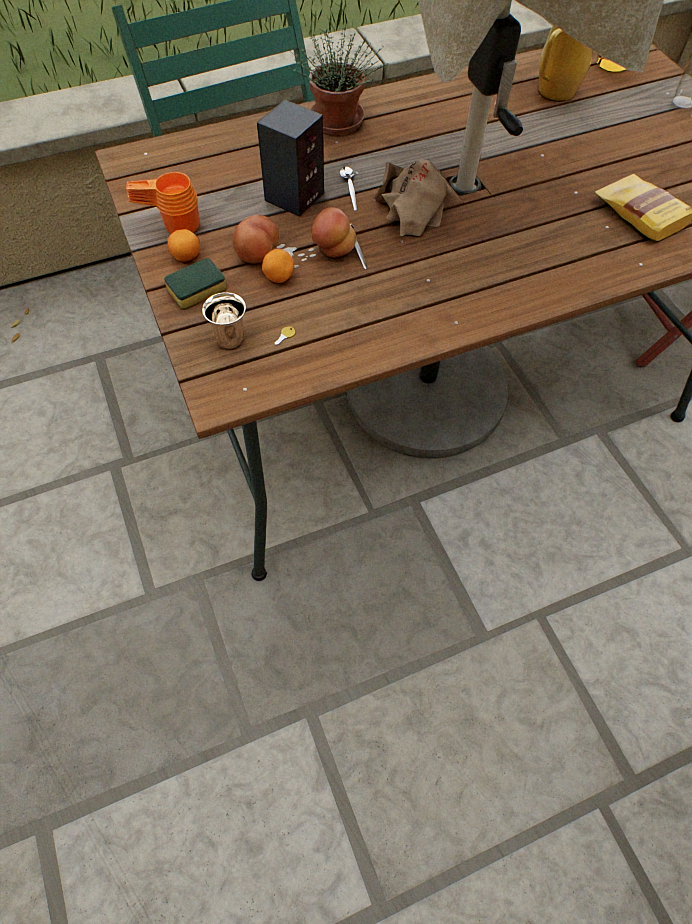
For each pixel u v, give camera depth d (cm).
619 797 148.6
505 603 171.0
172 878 139.9
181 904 137.6
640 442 196.4
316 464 191.8
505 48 114.8
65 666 162.0
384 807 147.0
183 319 121.9
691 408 203.0
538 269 129.3
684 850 143.4
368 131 151.3
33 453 192.8
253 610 169.6
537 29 223.5
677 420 199.4
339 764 151.4
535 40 226.0
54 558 176.3
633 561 177.3
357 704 158.1
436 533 181.1
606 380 208.0
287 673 161.7
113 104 199.8
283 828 144.8
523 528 181.9
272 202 137.7
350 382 114.9
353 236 126.3
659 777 150.8
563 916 137.2
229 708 157.4
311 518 183.0
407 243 132.7
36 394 203.5
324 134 150.5
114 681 160.3
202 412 111.4
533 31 223.1
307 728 155.3
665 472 191.2
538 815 146.5
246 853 142.4
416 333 120.7
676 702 158.9
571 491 188.0
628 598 172.1
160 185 127.9
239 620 168.2
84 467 190.5
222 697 158.7
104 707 157.2
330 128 148.3
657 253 131.9
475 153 134.5
